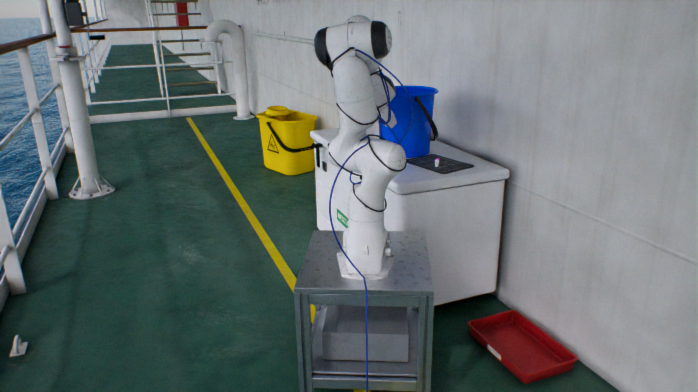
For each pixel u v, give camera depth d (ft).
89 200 11.890
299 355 5.209
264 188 12.491
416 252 5.656
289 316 7.223
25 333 6.942
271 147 13.658
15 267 7.802
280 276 8.320
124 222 10.594
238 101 20.481
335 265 5.398
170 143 16.994
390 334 5.354
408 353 5.591
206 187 12.636
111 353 6.500
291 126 12.965
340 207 8.248
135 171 14.027
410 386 5.241
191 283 8.153
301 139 13.201
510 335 6.701
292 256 8.993
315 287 4.975
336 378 5.286
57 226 10.453
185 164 14.596
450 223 6.662
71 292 7.950
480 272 7.095
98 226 10.417
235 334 6.840
